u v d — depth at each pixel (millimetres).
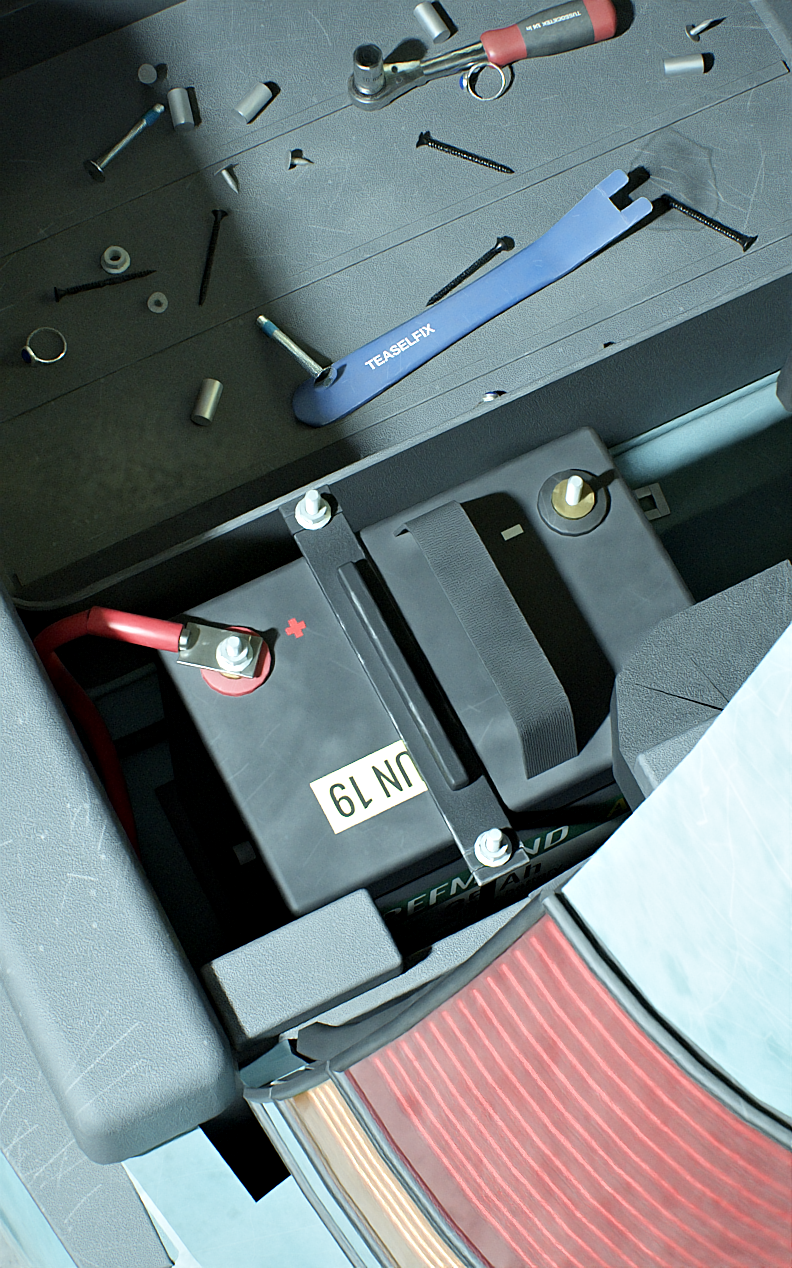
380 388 1442
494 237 1479
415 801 1166
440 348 1450
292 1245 1106
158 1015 1068
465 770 1160
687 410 1444
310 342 1457
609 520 1209
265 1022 1085
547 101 1507
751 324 1366
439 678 1185
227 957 1093
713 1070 698
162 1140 1107
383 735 1176
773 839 654
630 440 1447
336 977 1091
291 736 1175
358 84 1489
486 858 1152
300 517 1202
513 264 1466
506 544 1205
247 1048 1095
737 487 1438
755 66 1515
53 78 1509
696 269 1471
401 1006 866
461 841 1158
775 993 675
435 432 1294
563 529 1204
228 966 1092
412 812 1165
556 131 1500
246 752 1173
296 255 1474
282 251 1475
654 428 1449
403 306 1465
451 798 1164
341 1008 1105
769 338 1400
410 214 1483
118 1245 1106
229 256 1474
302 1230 1108
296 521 1205
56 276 1469
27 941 1078
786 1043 679
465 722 1178
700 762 662
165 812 1374
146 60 1514
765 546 1427
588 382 1329
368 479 1305
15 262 1472
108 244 1476
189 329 1457
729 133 1501
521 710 1146
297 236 1478
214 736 1175
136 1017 1068
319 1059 991
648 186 1490
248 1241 1107
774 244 1479
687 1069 696
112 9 1501
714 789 662
